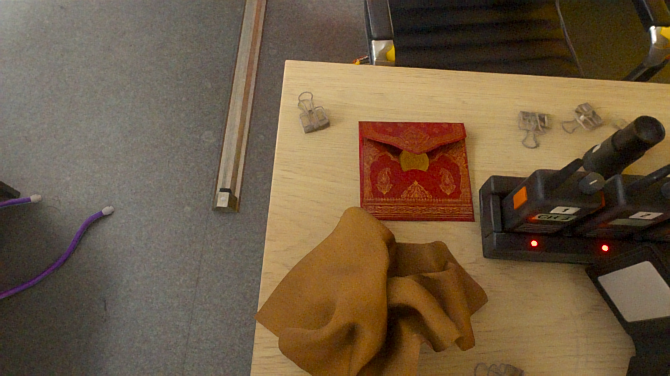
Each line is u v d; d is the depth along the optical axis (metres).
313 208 0.506
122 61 1.618
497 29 1.154
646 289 0.416
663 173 0.355
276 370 0.446
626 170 0.531
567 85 0.571
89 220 1.389
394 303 0.403
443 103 0.558
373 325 0.379
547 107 0.559
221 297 1.333
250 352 1.281
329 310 0.421
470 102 0.560
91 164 1.475
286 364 0.448
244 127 1.532
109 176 1.461
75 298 1.324
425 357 0.453
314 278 0.455
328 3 1.731
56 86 1.576
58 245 1.378
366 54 1.607
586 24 1.720
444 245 0.452
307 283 0.462
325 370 0.443
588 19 1.729
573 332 0.465
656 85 0.574
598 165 0.508
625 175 0.401
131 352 1.275
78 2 1.708
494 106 0.558
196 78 1.600
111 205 1.427
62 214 1.413
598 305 0.475
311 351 0.411
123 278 1.347
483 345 0.458
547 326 0.466
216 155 1.496
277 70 1.618
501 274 0.484
